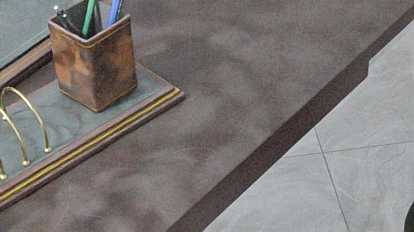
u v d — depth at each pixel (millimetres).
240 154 1187
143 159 1192
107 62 1192
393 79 2462
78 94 1227
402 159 2272
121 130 1217
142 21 1379
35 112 1158
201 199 1143
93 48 1164
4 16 1379
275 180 2251
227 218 2182
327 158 2289
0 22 1370
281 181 2248
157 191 1154
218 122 1228
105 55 1184
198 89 1273
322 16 1360
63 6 1386
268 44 1326
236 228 2160
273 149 1281
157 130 1225
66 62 1206
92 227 1122
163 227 1115
